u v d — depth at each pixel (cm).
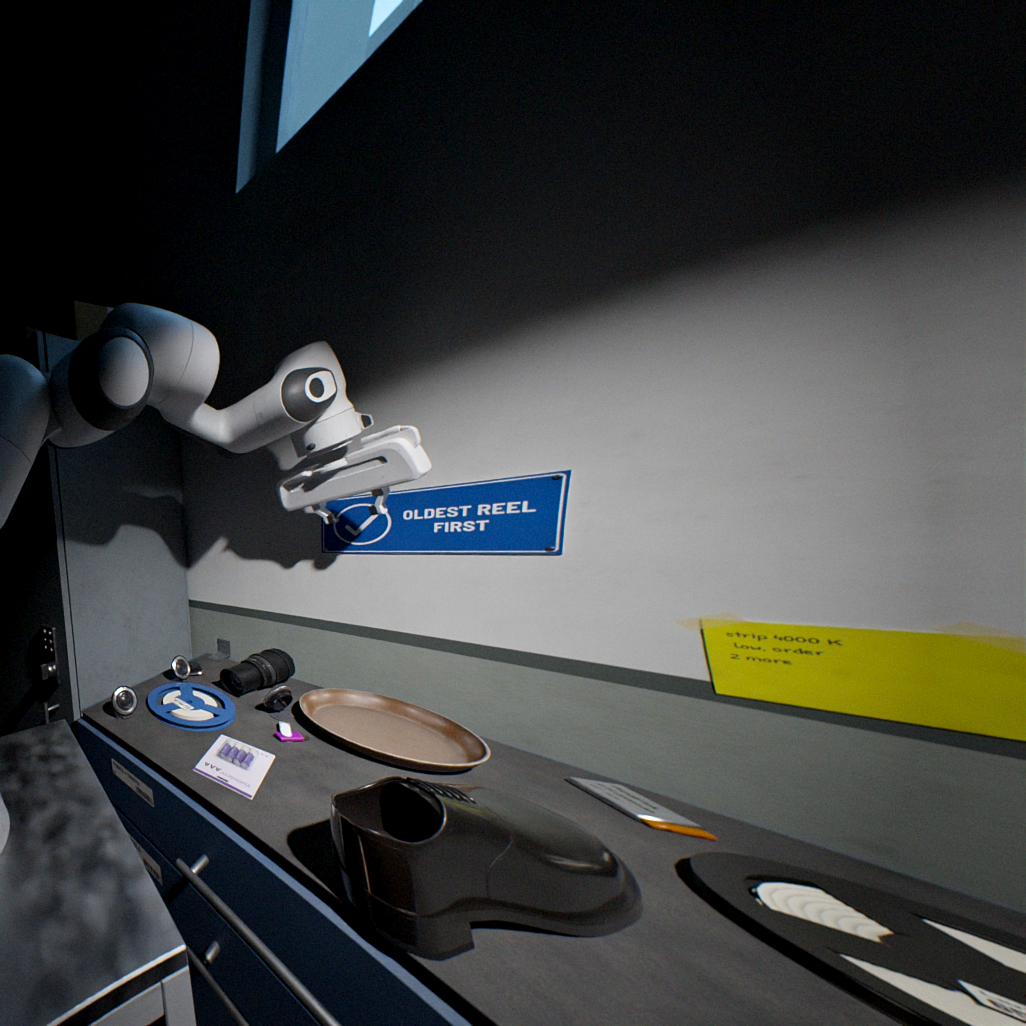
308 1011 47.0
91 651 89.2
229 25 89.3
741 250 51.8
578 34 58.7
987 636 47.8
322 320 77.3
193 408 55.9
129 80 110.0
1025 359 46.0
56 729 67.5
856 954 41.8
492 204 62.4
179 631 108.6
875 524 49.3
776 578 52.1
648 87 55.4
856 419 49.2
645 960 40.4
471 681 68.2
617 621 58.2
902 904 46.3
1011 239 46.1
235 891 51.8
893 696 50.2
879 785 51.7
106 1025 33.0
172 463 103.6
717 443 52.8
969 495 47.3
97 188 122.8
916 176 47.8
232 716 71.9
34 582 94.7
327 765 60.1
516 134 61.2
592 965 39.5
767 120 51.4
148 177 107.1
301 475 71.1
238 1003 55.1
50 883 40.6
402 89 69.2
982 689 48.3
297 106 455.2
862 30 49.4
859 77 49.3
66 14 126.7
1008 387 46.3
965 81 47.1
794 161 50.6
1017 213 46.0
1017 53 46.3
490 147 62.7
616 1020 36.6
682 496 54.3
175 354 47.8
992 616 47.6
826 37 50.2
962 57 47.3
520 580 62.7
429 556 69.1
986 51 46.9
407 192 68.4
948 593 48.3
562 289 58.4
